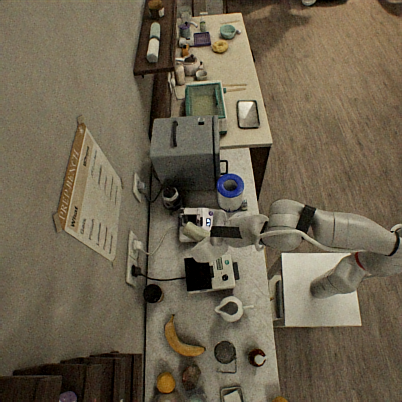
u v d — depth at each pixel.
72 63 0.547
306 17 3.088
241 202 1.097
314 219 0.508
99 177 0.667
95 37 0.670
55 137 0.479
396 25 2.889
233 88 1.504
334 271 0.834
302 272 1.126
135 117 1.035
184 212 0.951
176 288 0.997
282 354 1.536
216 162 0.978
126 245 0.842
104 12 0.737
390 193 1.944
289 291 1.096
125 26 0.939
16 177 0.370
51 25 0.470
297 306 1.065
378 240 0.459
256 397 0.812
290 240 0.501
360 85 2.486
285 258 1.160
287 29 2.990
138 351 0.851
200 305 0.963
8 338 0.329
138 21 1.135
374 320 1.567
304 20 3.059
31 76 0.411
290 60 2.718
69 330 0.473
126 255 0.834
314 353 1.520
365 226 0.469
